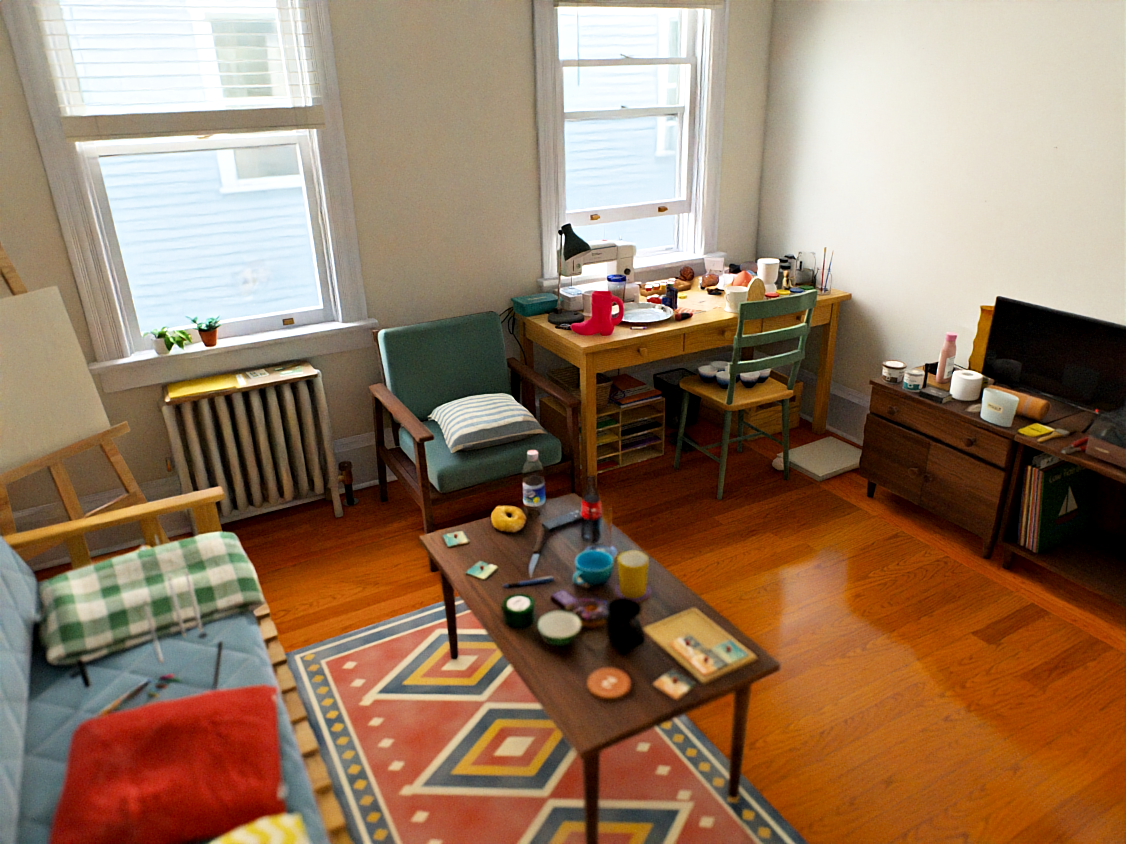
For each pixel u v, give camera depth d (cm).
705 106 397.2
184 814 148.6
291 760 171.1
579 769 222.0
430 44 326.1
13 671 186.1
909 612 282.4
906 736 230.8
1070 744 226.8
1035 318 298.7
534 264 382.9
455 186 351.2
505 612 206.7
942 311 351.7
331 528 343.1
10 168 273.7
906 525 335.1
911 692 246.8
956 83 323.8
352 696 249.9
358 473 373.3
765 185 429.5
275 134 318.3
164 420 320.6
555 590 222.3
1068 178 294.0
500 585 224.9
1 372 244.9
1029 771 218.6
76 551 241.3
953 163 332.3
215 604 216.4
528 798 213.6
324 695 250.6
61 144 276.8
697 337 356.9
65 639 198.9
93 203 288.7
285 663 222.3
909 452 327.5
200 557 227.6
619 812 208.9
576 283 395.7
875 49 353.0
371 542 332.4
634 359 344.0
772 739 230.9
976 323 338.7
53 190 279.8
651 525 339.6
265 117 298.9
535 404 408.1
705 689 185.7
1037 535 291.5
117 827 146.1
